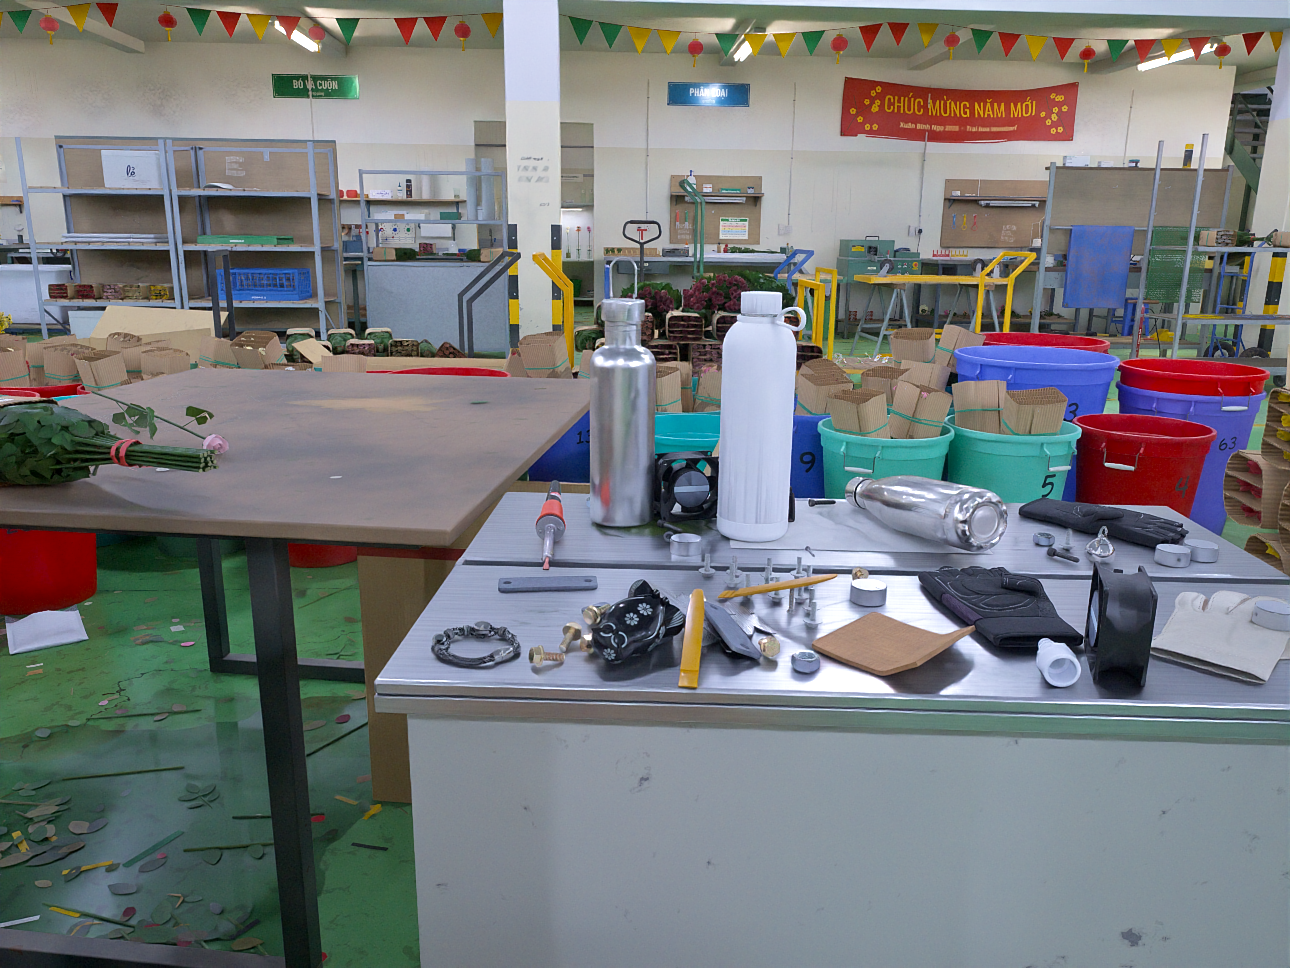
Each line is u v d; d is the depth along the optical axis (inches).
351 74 410.42
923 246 441.87
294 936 56.17
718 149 426.39
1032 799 31.93
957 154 432.77
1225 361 289.14
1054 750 31.47
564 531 44.77
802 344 184.07
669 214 431.97
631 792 32.45
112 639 106.88
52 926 63.09
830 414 125.88
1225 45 317.55
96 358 148.64
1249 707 30.02
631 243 434.10
